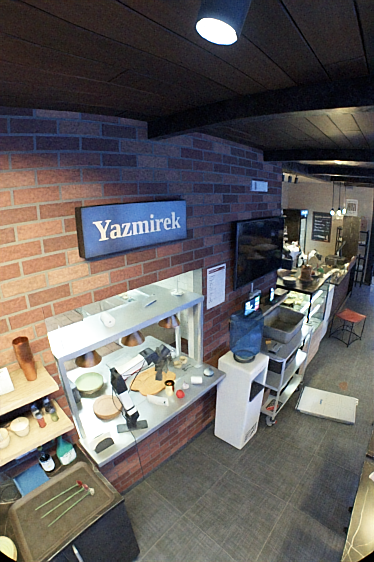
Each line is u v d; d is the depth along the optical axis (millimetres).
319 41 514
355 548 884
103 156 1223
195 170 1725
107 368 2138
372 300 5553
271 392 2773
